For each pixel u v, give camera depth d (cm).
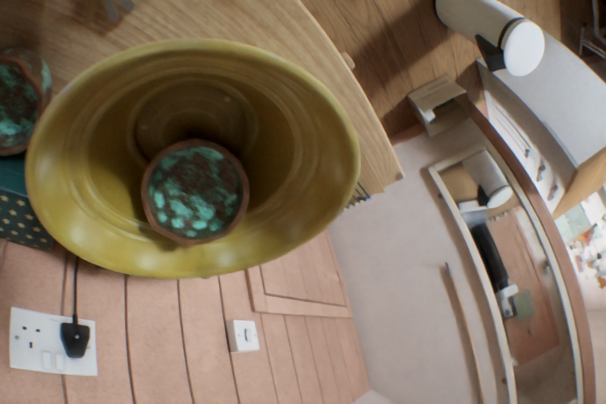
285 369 68.6
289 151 27.2
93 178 21.8
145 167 29.7
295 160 27.4
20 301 23.0
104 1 9.4
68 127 13.7
